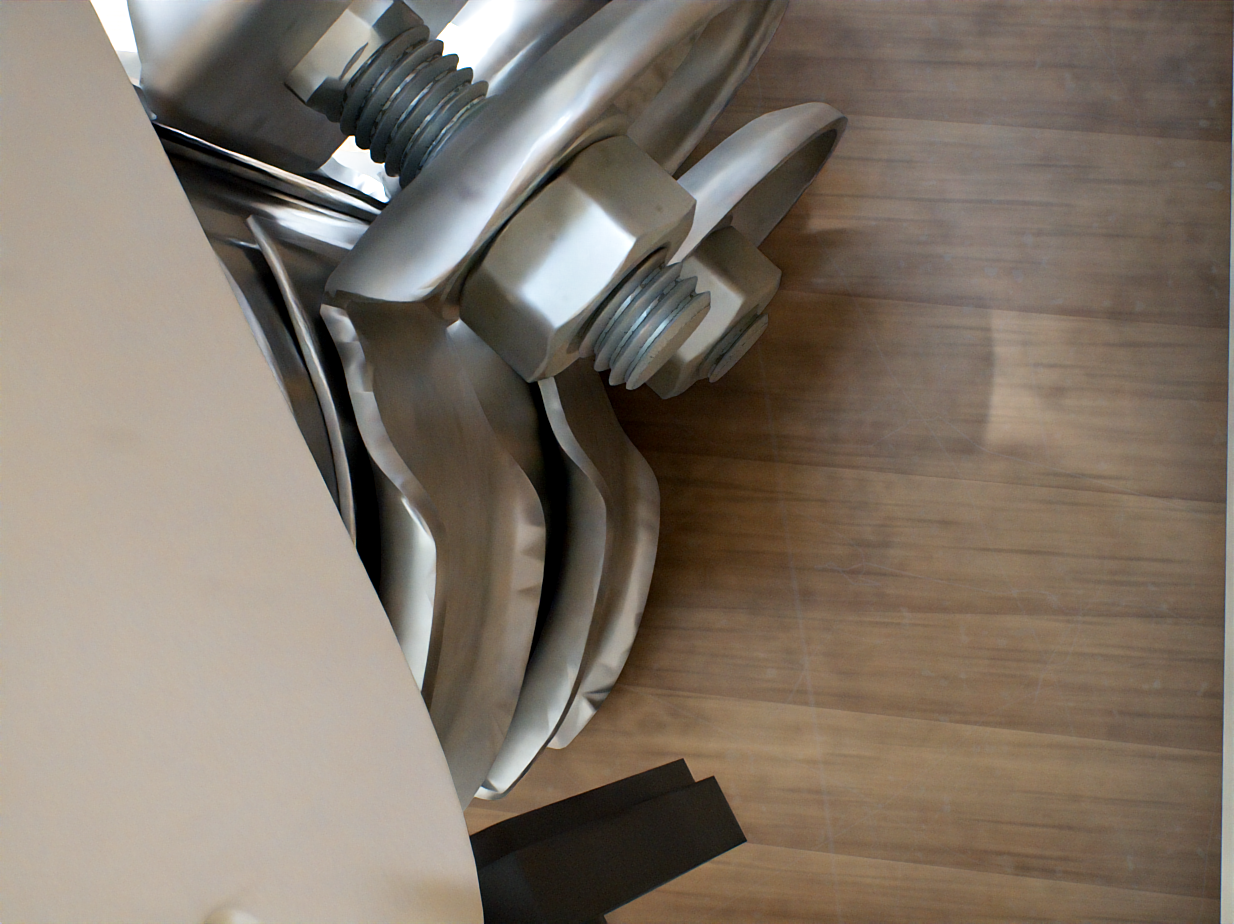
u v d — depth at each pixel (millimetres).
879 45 268
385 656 98
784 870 272
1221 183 263
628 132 188
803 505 271
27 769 73
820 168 255
